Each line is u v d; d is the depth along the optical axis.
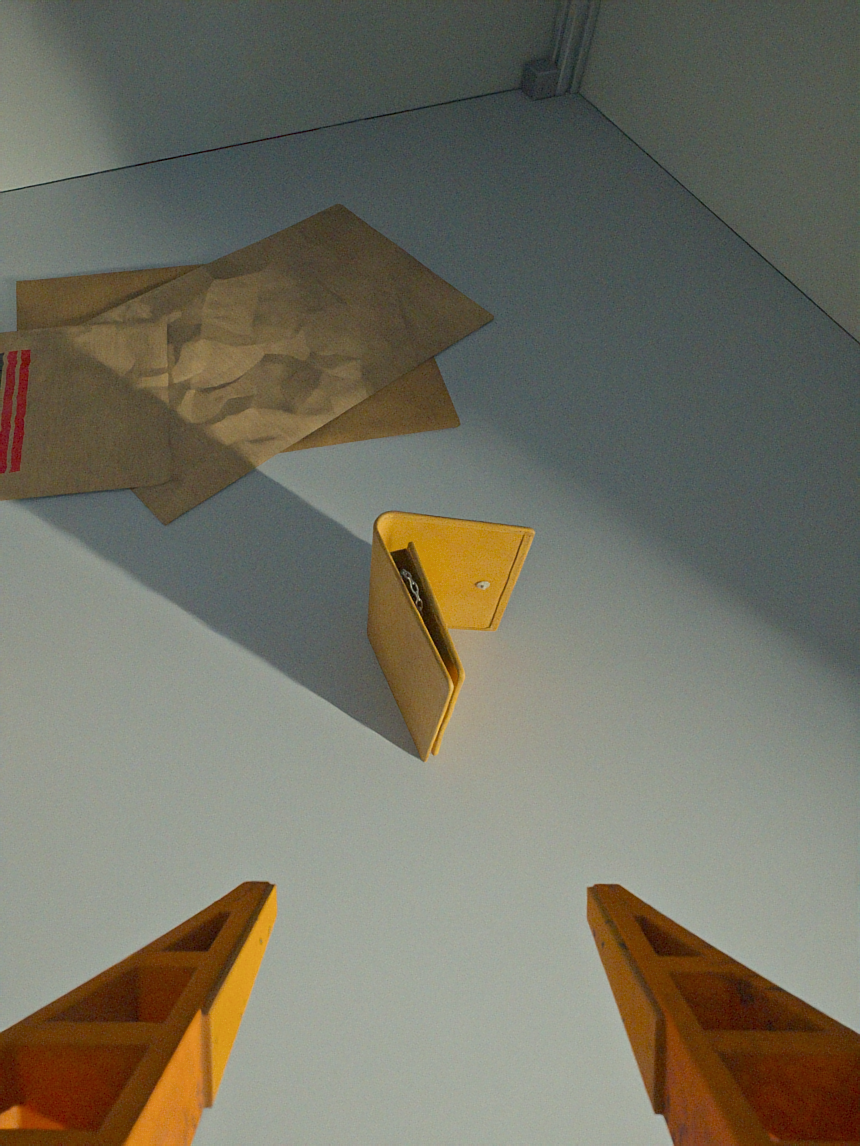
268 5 0.636
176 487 0.503
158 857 0.385
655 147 0.754
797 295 0.666
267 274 0.620
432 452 0.539
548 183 0.725
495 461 0.539
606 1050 0.357
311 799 0.406
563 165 0.743
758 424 0.579
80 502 0.493
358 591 0.475
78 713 0.420
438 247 0.661
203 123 0.687
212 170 0.693
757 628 0.484
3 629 0.443
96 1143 0.060
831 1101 0.072
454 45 0.741
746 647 0.476
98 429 0.521
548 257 0.666
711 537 0.519
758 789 0.429
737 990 0.086
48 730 0.414
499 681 0.451
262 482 0.513
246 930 0.099
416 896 0.385
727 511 0.532
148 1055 0.072
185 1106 0.075
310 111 0.725
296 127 0.731
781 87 0.617
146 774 0.406
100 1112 0.074
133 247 0.629
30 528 0.480
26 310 0.579
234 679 0.438
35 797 0.395
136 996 0.089
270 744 0.420
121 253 0.623
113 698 0.426
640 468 0.547
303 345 0.581
